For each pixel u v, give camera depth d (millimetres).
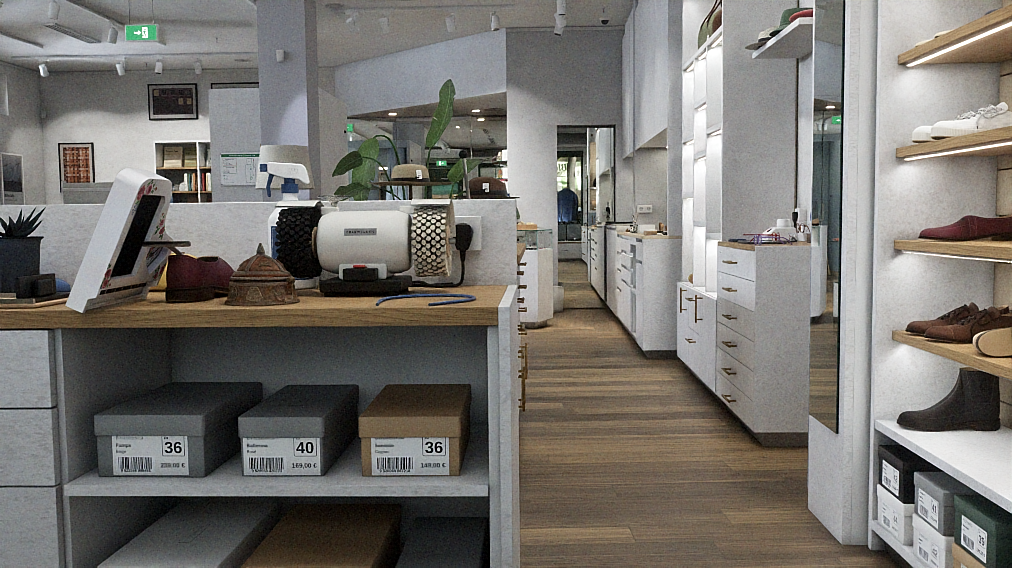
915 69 2707
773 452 4003
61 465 1485
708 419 4668
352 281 1620
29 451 1463
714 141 5336
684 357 6037
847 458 2852
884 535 2711
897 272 2754
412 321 1423
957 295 2752
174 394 1677
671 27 6462
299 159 5438
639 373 6065
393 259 1637
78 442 1519
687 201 6248
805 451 4014
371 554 1546
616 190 10112
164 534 1657
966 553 2205
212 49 11105
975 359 2237
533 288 8504
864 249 2802
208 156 12529
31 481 1467
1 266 1671
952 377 2771
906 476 2577
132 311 1439
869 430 2843
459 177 6631
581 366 6378
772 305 4039
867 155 2780
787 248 4018
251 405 1727
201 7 8926
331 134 9370
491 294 1646
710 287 5401
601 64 10015
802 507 3245
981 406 2619
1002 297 2691
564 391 5466
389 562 1690
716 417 4712
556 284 10216
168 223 1892
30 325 1447
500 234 1867
